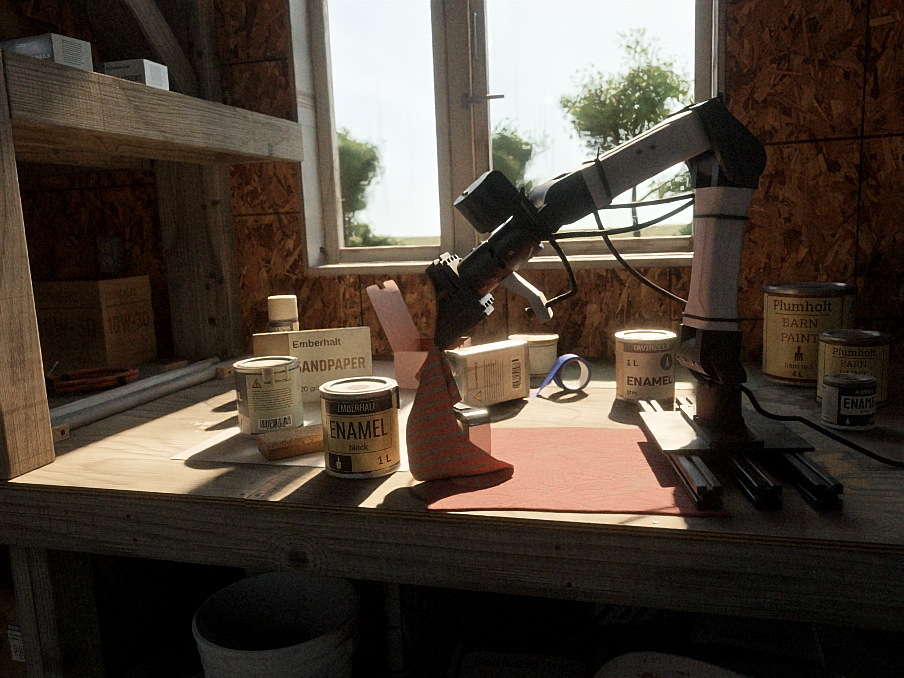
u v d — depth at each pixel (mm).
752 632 1435
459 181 2006
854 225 1670
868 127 1630
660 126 975
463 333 991
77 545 1075
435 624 1638
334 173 2105
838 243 1685
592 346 1875
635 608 1626
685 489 927
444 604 1705
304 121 2019
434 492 967
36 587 1181
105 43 1817
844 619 799
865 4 1593
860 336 1305
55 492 1069
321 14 2034
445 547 914
